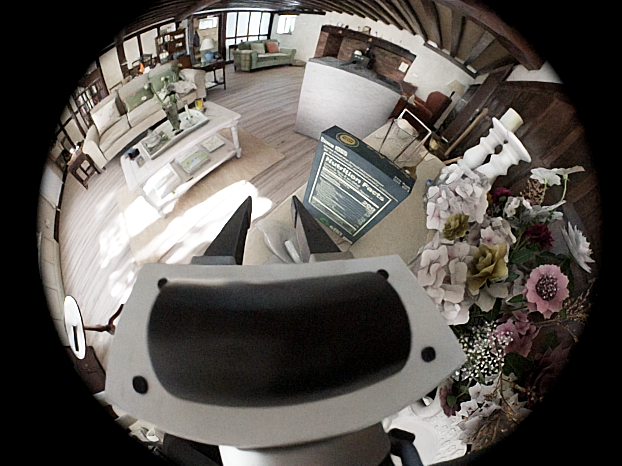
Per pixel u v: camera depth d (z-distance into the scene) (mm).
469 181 147
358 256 341
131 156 639
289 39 2992
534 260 175
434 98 1887
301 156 1629
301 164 1579
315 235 113
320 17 2046
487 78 886
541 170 102
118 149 945
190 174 1106
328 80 1131
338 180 237
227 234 98
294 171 1521
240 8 1376
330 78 1108
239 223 111
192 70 1279
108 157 843
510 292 117
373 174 193
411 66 2319
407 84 2516
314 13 1955
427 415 83
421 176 532
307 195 313
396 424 131
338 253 96
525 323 71
